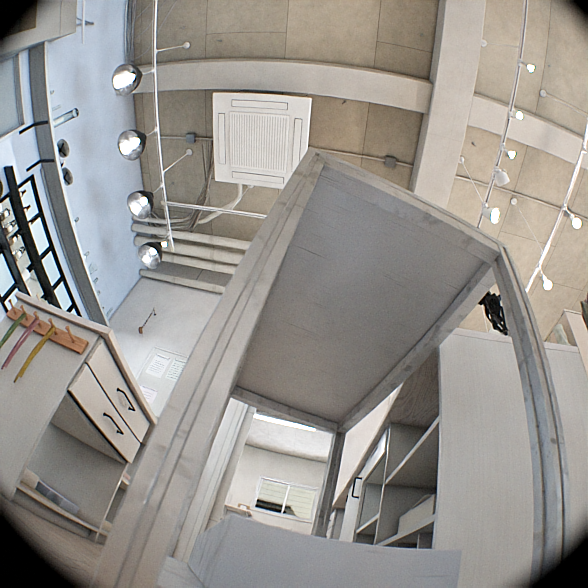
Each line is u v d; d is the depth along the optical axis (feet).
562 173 10.065
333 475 3.568
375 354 3.168
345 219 2.397
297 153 10.459
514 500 1.791
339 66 9.294
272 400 4.042
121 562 0.452
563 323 3.385
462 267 2.416
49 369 3.305
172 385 11.567
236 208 14.311
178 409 0.783
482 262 2.349
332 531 6.859
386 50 9.347
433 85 8.773
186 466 0.687
